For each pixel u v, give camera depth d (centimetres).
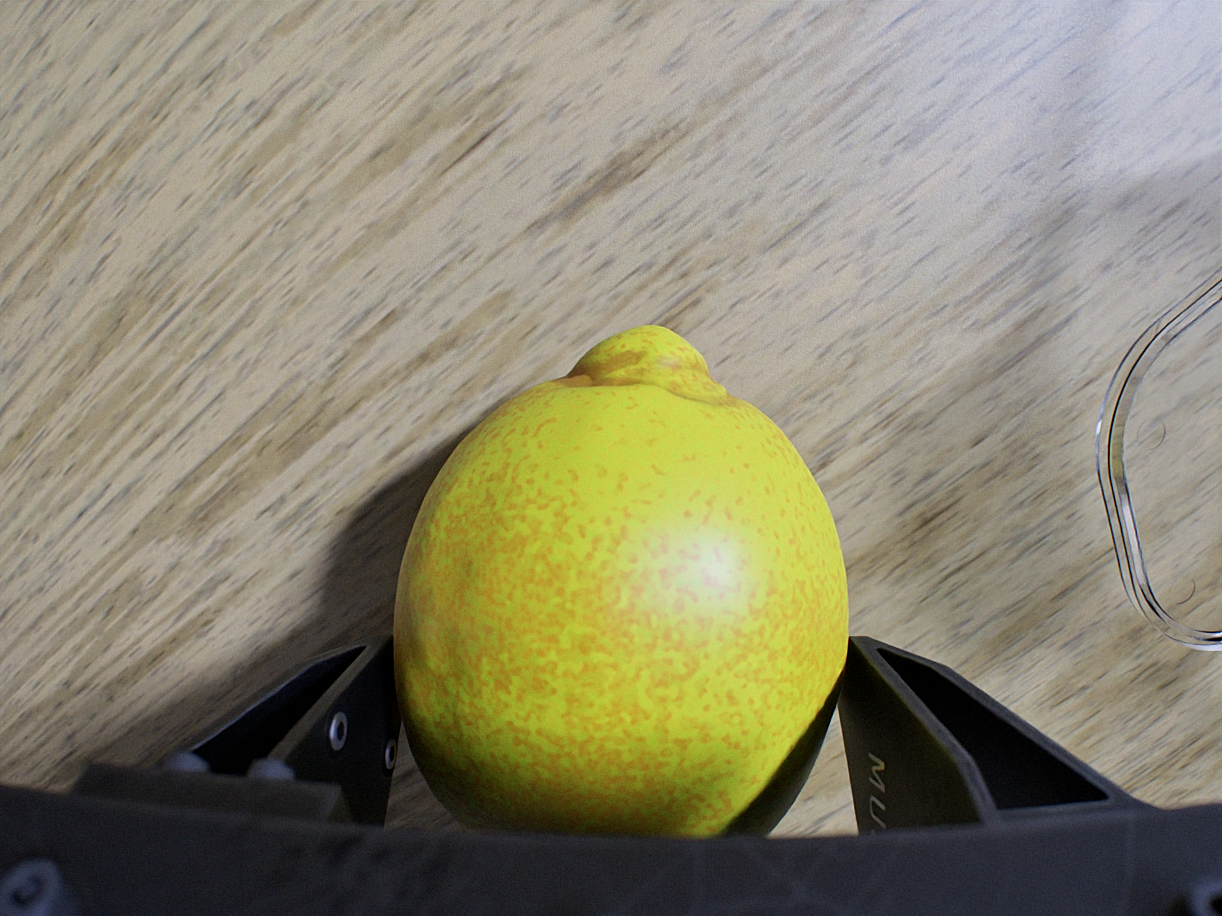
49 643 16.8
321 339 14.6
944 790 7.5
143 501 15.7
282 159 13.8
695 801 8.8
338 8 13.1
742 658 8.6
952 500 14.9
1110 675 15.8
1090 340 14.0
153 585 16.2
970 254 13.7
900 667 10.4
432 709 9.6
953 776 7.3
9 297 14.7
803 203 13.7
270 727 9.8
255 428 15.2
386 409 14.9
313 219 14.1
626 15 13.0
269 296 14.5
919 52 12.9
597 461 9.0
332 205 14.0
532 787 8.8
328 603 16.1
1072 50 12.7
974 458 14.7
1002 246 13.7
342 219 14.1
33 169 14.0
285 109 13.6
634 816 8.8
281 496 15.5
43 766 17.8
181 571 16.1
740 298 14.1
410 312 14.5
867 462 14.8
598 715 8.4
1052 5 12.5
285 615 16.2
